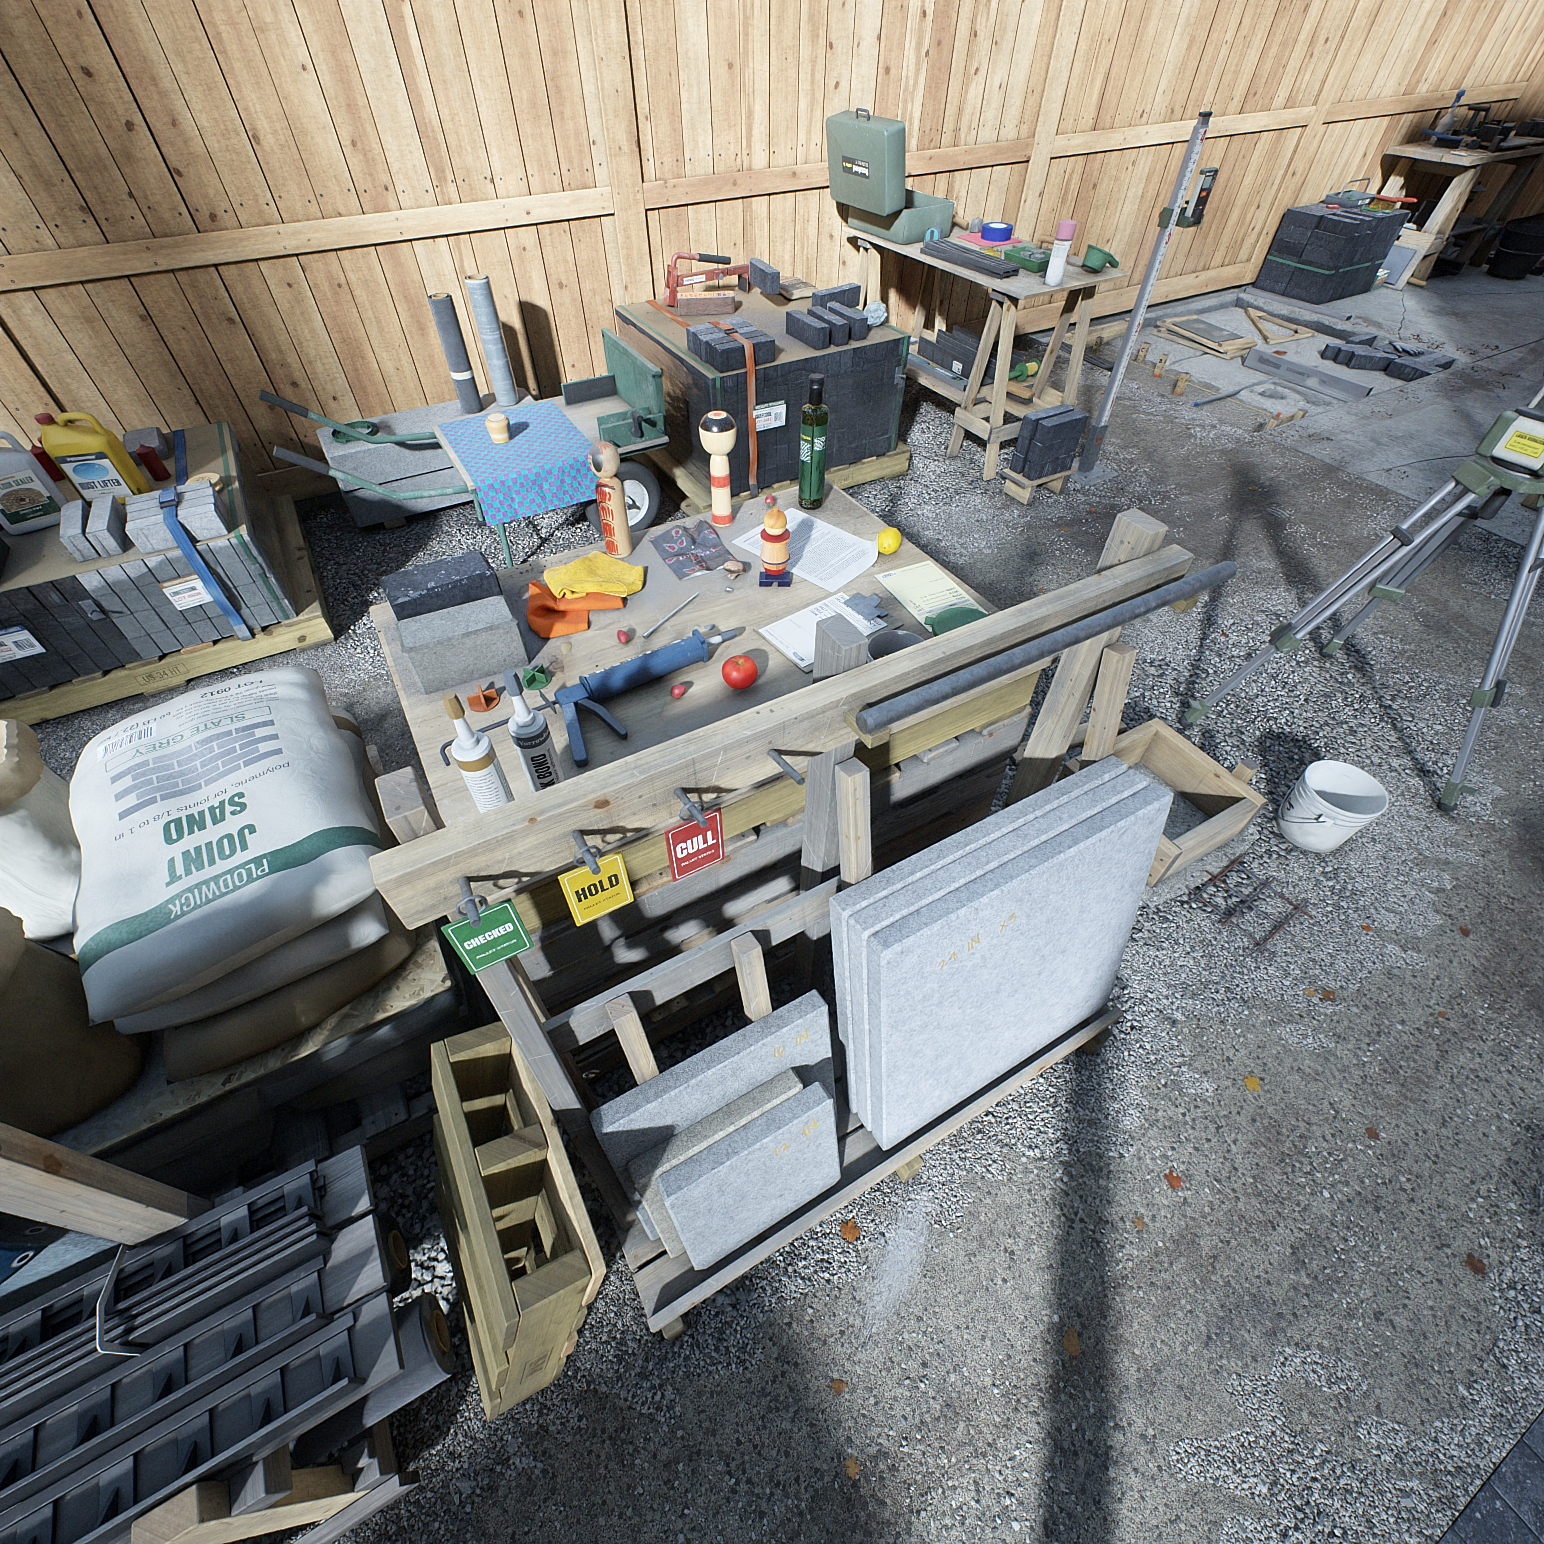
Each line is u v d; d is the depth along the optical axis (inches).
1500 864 77.68
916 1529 45.01
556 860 30.82
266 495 119.17
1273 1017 66.61
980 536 122.20
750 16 115.01
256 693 50.47
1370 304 202.27
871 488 133.51
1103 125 156.80
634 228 125.59
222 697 49.93
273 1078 48.01
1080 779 48.39
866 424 125.69
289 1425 32.29
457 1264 48.78
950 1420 48.35
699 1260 48.20
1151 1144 59.52
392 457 117.35
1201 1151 59.16
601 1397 49.23
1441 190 220.30
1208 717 93.10
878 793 54.36
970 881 43.33
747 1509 45.61
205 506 88.13
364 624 106.89
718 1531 44.97
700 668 53.15
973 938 43.78
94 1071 42.23
